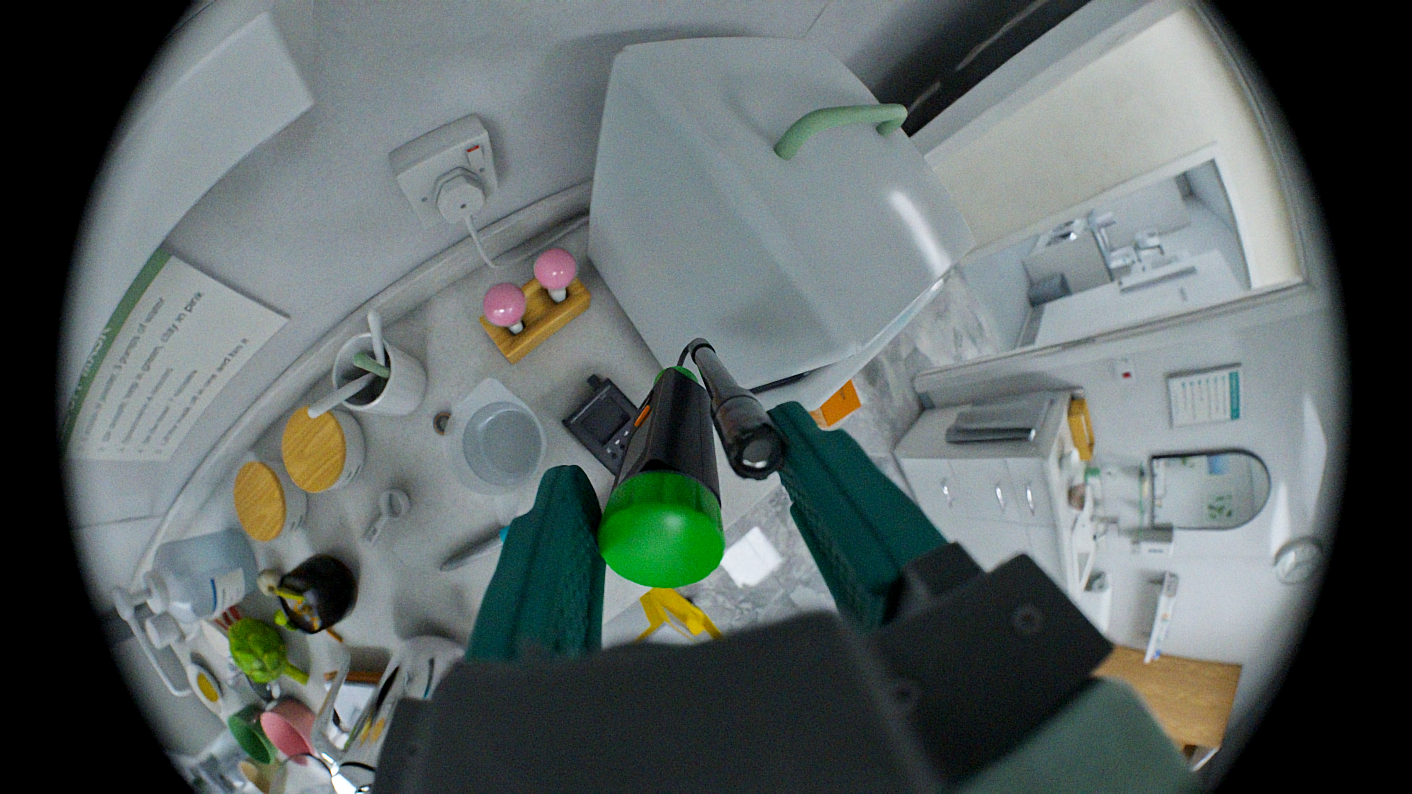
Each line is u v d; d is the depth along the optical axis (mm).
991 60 569
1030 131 1286
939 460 1444
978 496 1330
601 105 315
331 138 139
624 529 100
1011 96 304
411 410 376
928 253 241
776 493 1531
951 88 706
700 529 101
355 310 321
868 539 58
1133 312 1466
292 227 166
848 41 372
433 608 355
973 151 1677
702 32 270
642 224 296
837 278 202
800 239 197
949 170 1903
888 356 1857
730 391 113
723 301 271
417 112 181
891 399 1825
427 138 207
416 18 109
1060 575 1047
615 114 222
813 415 549
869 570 52
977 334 2241
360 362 237
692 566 107
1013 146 1437
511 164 319
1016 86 268
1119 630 1086
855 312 203
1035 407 1098
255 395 248
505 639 51
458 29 139
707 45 202
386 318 364
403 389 330
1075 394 1073
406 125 184
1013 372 1314
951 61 529
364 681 266
